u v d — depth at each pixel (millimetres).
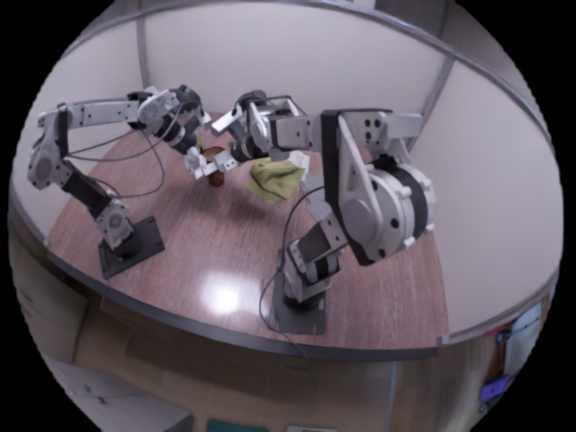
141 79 782
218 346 1095
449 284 539
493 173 408
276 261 558
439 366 1082
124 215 420
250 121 356
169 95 354
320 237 268
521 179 296
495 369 962
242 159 483
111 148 754
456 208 573
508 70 351
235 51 714
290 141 259
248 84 840
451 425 716
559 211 137
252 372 1033
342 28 583
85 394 318
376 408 928
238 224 608
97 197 326
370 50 632
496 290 343
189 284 488
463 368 1046
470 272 460
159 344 1027
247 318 462
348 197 193
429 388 984
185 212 608
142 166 702
